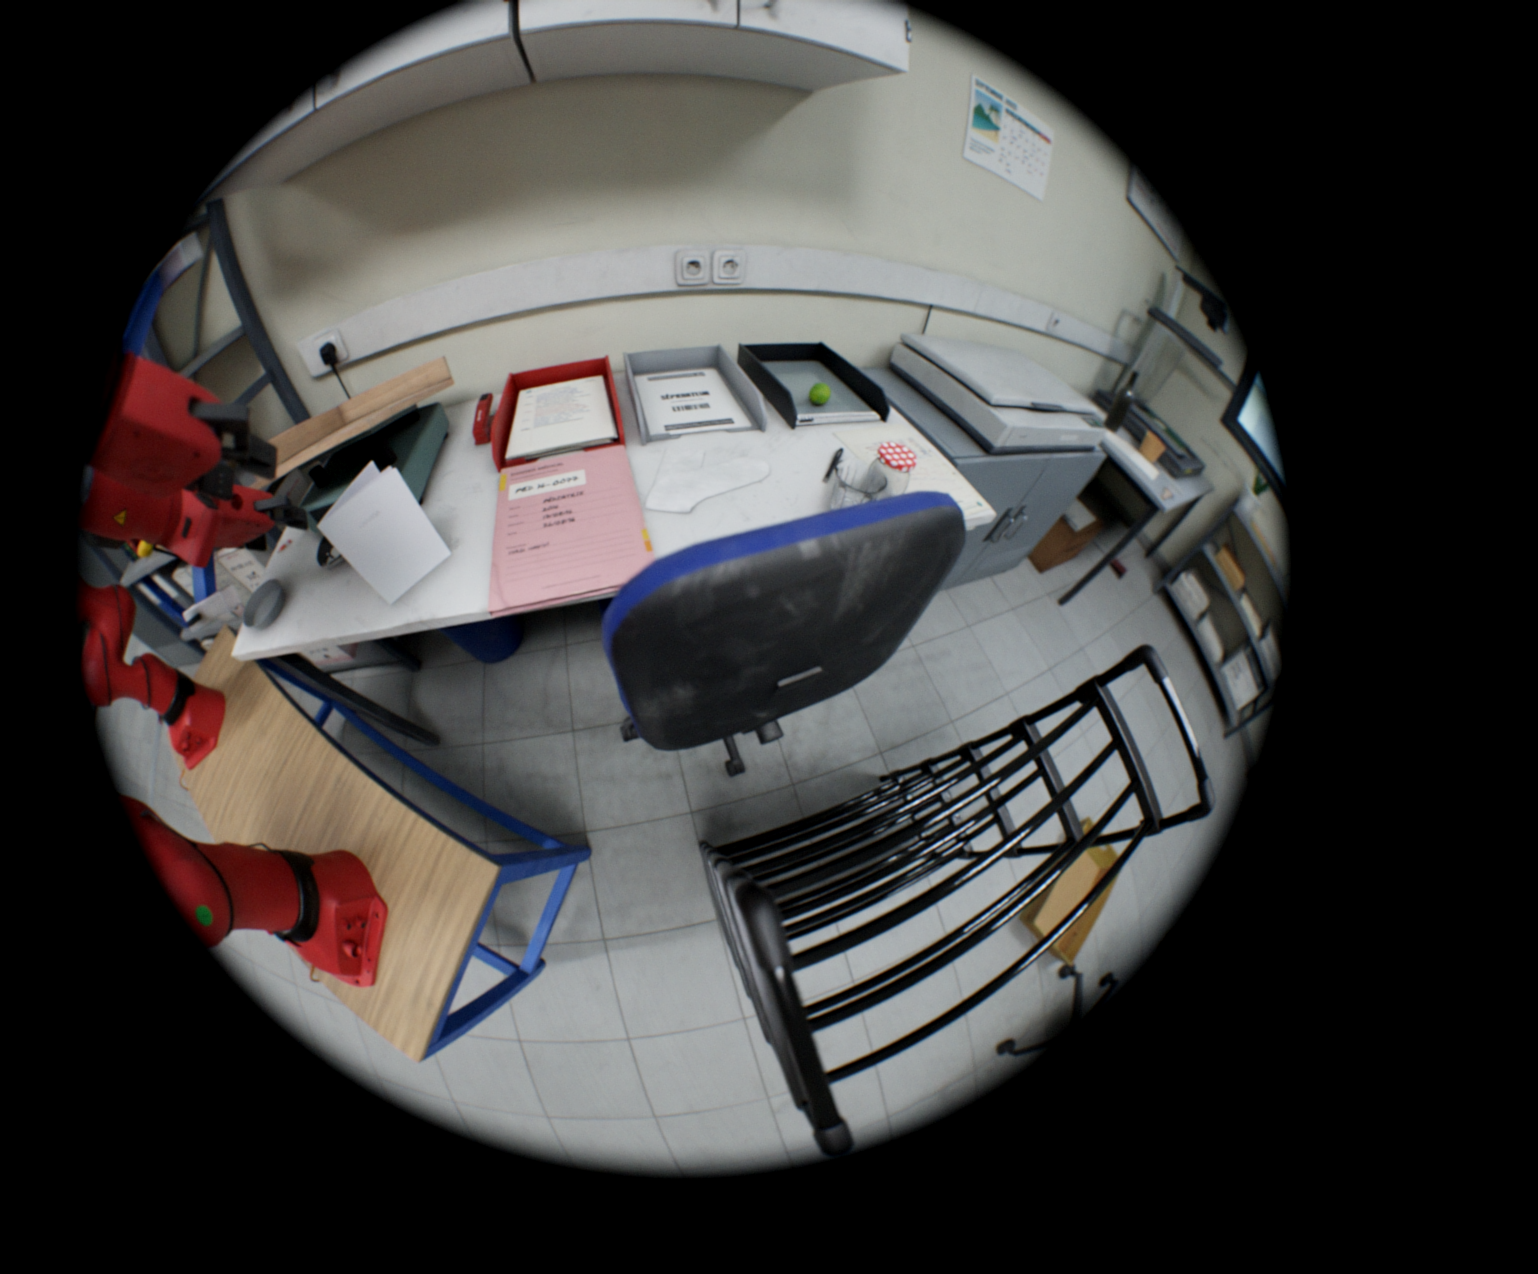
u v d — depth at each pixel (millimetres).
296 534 602
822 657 428
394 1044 187
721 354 883
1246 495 597
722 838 896
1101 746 896
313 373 661
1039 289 842
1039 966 487
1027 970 495
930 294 859
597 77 377
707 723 464
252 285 428
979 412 745
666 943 723
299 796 407
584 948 707
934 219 686
